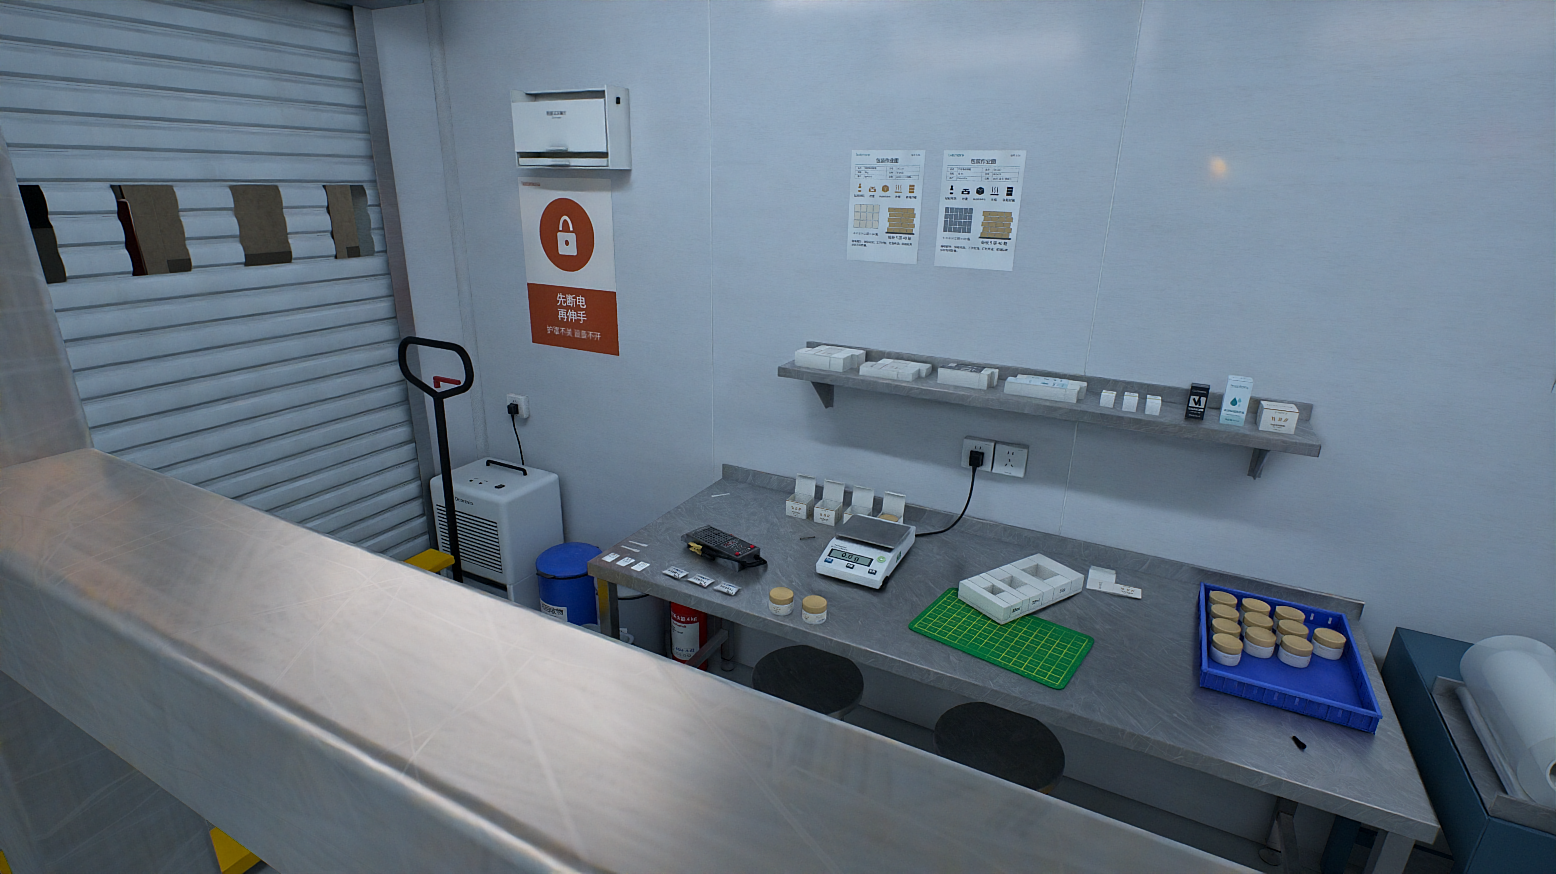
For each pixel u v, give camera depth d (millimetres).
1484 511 1630
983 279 1994
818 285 2222
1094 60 1737
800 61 2060
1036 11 1763
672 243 2421
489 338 2945
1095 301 1880
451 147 2750
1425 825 1216
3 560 89
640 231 2467
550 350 2809
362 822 61
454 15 2577
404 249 2673
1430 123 1496
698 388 2535
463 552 2843
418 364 2731
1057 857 51
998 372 2030
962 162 1933
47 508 100
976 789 57
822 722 63
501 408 3027
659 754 60
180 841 145
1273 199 1652
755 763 59
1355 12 1502
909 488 2269
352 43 2355
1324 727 1427
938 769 59
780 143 2154
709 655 2599
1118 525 2009
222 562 87
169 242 11766
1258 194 1662
